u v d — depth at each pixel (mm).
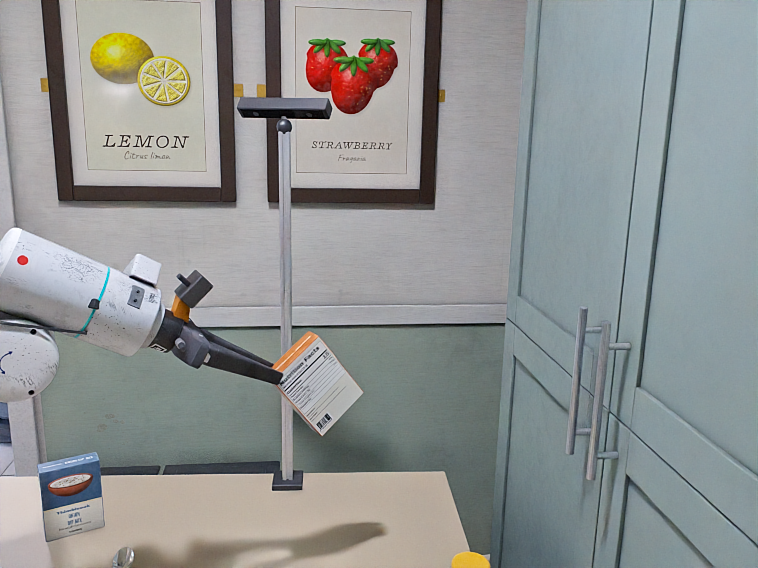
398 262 1838
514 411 1350
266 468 1842
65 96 1627
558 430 1123
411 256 1839
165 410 1857
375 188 1775
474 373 1940
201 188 1711
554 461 1141
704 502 709
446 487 1343
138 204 1723
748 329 649
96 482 1164
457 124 1771
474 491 2029
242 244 1777
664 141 784
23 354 776
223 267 1786
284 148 1192
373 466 1970
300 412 997
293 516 1233
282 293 1247
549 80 1153
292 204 1769
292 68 1683
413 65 1715
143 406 1847
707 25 710
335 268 1822
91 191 1681
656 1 797
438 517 1239
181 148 1696
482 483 2026
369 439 1949
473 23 1717
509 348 1357
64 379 1804
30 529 1176
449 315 1878
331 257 1813
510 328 1350
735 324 668
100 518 1181
